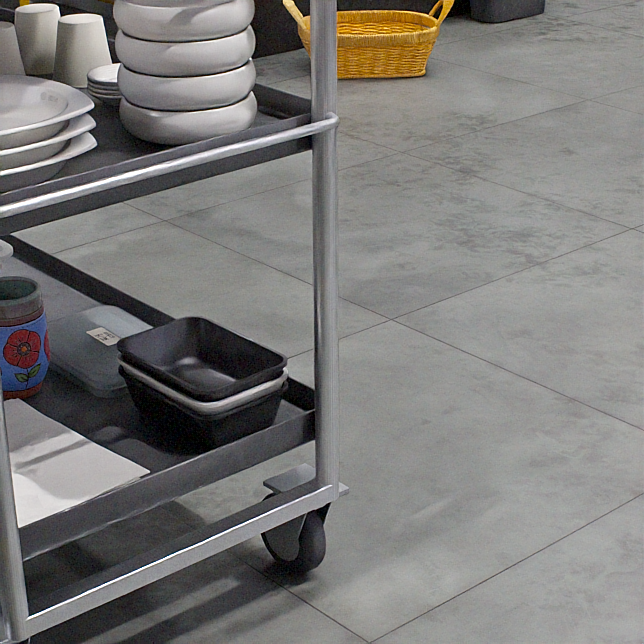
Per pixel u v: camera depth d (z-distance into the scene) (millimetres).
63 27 1682
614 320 2382
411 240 2703
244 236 2729
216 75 1447
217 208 2864
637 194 2919
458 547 1793
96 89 1612
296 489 1637
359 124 3347
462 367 2234
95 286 1974
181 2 1535
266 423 1638
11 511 1368
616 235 2719
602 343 2305
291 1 3696
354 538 1814
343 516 1860
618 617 1656
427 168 3067
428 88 3612
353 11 3851
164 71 1436
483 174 3031
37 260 2076
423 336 2334
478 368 2231
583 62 3835
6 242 2133
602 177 3011
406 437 2042
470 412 2105
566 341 2313
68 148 1380
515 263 2601
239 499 1899
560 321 2380
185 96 1442
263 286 2519
